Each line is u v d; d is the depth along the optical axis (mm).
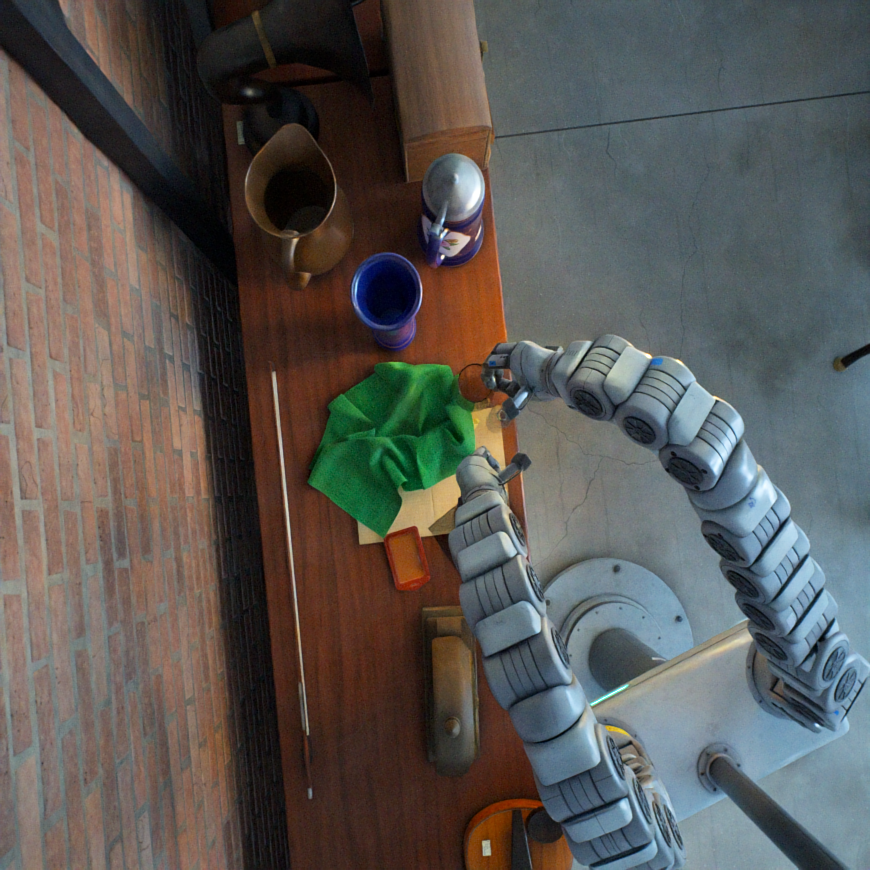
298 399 1402
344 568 1387
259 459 1397
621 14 2427
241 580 1601
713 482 898
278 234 1177
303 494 1394
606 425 2364
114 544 992
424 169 1374
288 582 1386
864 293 2385
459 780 1369
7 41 813
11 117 838
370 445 1359
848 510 2352
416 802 1368
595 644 2171
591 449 2360
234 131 1426
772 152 2406
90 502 931
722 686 1472
